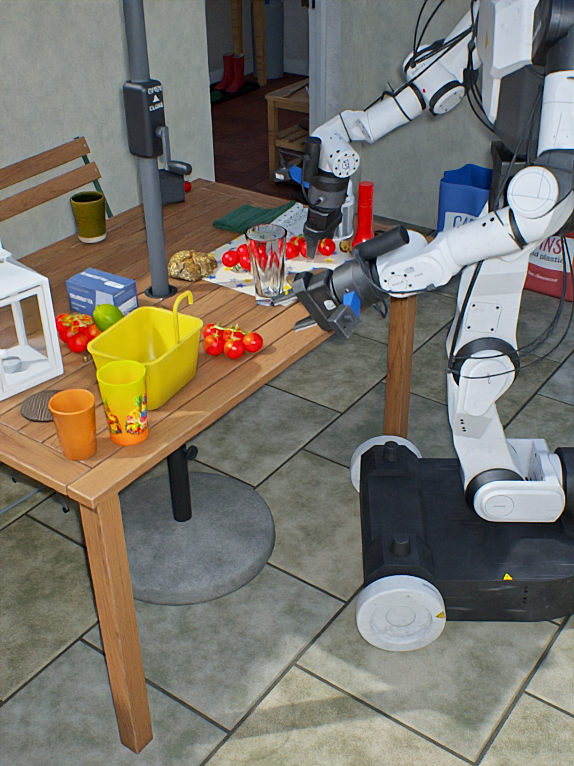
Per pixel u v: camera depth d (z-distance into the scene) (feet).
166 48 9.869
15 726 6.480
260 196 8.326
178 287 6.821
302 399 9.912
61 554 7.940
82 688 6.747
